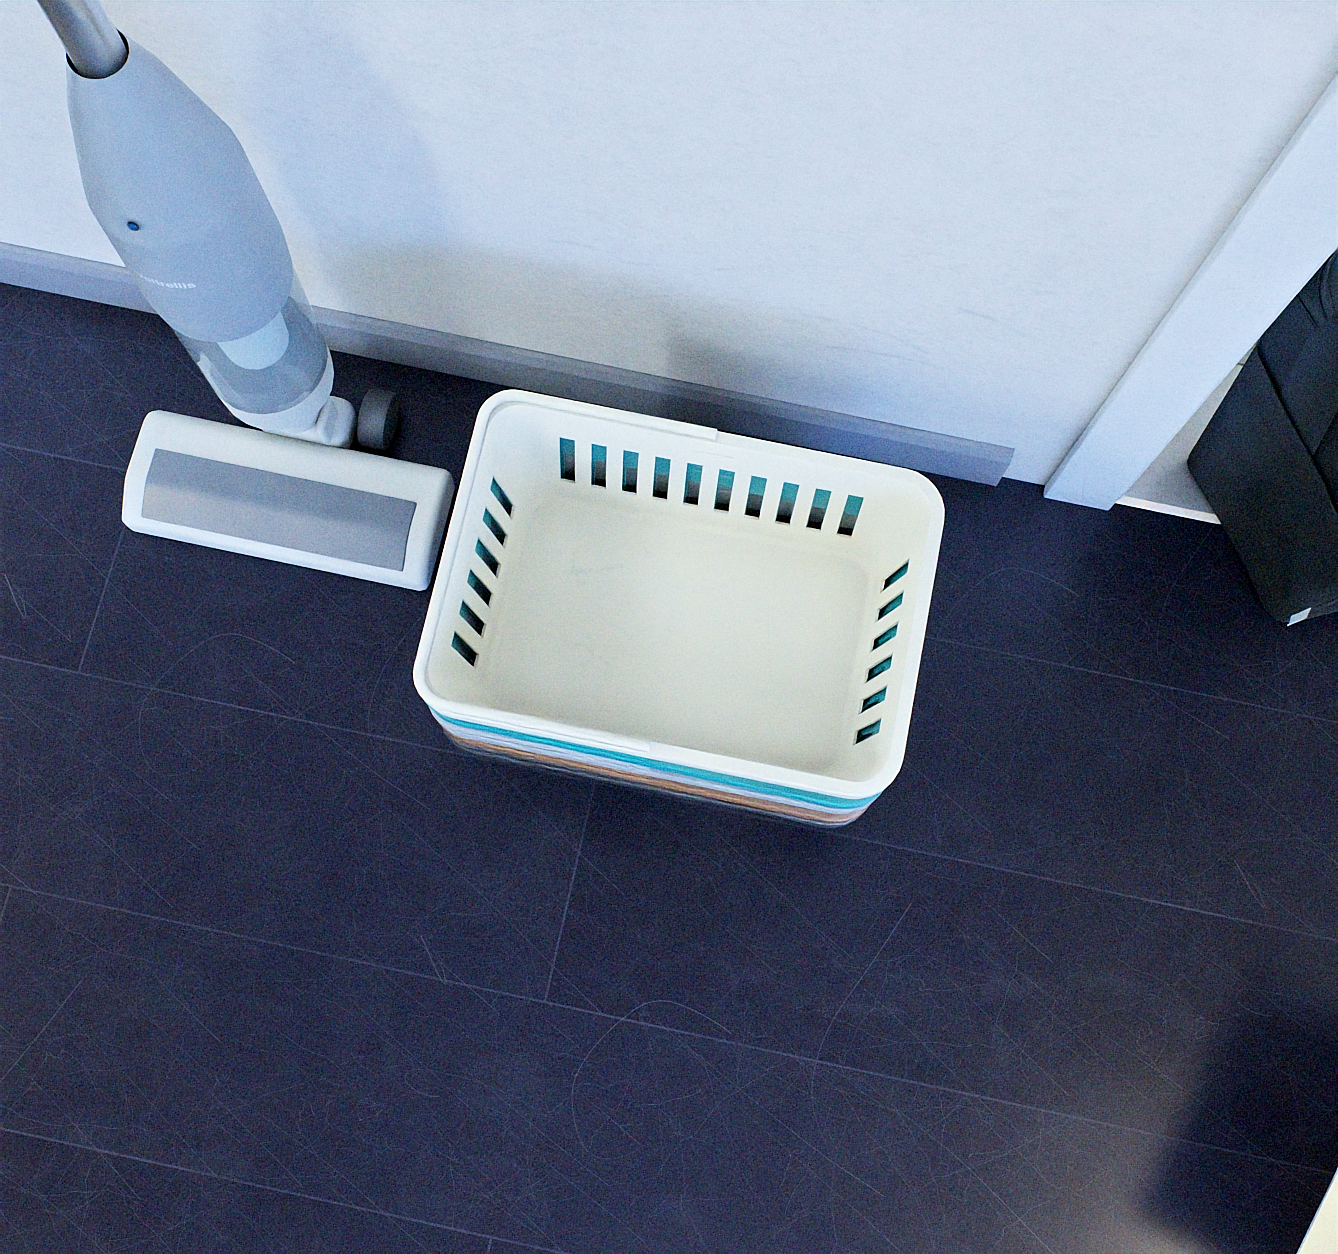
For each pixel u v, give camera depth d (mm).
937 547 1169
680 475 1237
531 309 1349
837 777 1190
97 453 1471
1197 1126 1343
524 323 1379
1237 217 995
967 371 1290
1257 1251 1320
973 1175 1330
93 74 894
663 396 1442
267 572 1446
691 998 1361
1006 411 1346
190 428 1426
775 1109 1340
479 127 1089
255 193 1046
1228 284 1058
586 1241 1311
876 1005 1362
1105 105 923
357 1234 1309
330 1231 1309
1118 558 1466
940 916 1382
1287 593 1391
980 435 1405
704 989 1363
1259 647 1448
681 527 1302
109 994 1352
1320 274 1189
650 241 1192
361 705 1417
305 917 1371
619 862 1388
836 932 1377
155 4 1028
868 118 984
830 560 1298
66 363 1492
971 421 1380
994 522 1472
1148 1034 1361
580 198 1152
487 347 1431
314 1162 1322
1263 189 950
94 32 863
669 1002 1360
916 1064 1351
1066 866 1395
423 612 1440
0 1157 1318
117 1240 1304
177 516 1415
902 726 1136
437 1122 1332
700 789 1236
